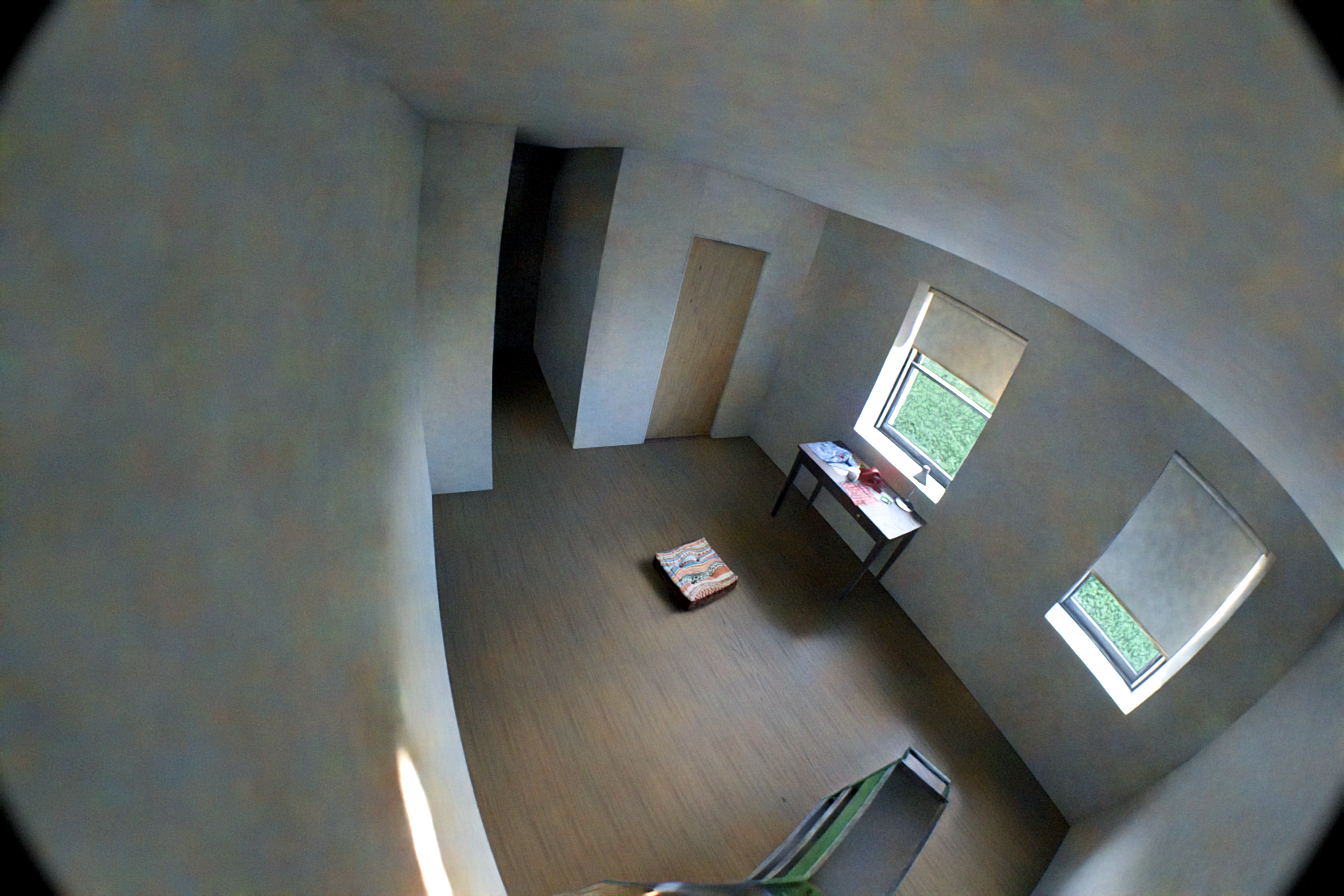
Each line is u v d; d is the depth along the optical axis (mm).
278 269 368
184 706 130
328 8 216
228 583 242
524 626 2410
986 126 324
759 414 4759
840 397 3718
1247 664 659
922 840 1085
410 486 1790
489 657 2174
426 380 2547
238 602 252
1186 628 1214
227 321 261
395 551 1192
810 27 273
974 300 2476
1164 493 1481
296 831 192
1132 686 1510
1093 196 310
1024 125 266
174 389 182
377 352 1102
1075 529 1925
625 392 3862
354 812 333
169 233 144
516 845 1367
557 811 1568
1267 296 126
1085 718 1635
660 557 3003
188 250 175
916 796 1274
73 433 74
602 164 2965
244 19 116
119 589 100
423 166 1796
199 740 130
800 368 4138
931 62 247
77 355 73
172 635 144
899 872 983
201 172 161
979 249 1532
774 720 2228
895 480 3246
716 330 3956
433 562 2484
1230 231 124
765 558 3377
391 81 672
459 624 2285
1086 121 182
